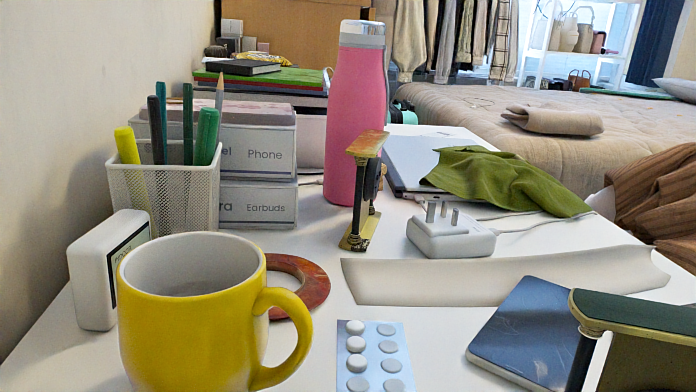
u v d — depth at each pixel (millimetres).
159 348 240
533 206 640
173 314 234
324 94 710
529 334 362
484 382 322
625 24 3647
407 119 2355
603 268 491
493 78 2980
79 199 473
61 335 335
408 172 695
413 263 457
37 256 394
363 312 388
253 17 1338
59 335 335
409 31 2835
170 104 505
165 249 295
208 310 238
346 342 346
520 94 2742
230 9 1324
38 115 390
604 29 3609
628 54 3299
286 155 501
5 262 348
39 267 397
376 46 542
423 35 2866
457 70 3059
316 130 708
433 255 473
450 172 703
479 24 2896
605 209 988
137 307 237
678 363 226
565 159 1648
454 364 337
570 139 1714
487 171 656
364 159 458
